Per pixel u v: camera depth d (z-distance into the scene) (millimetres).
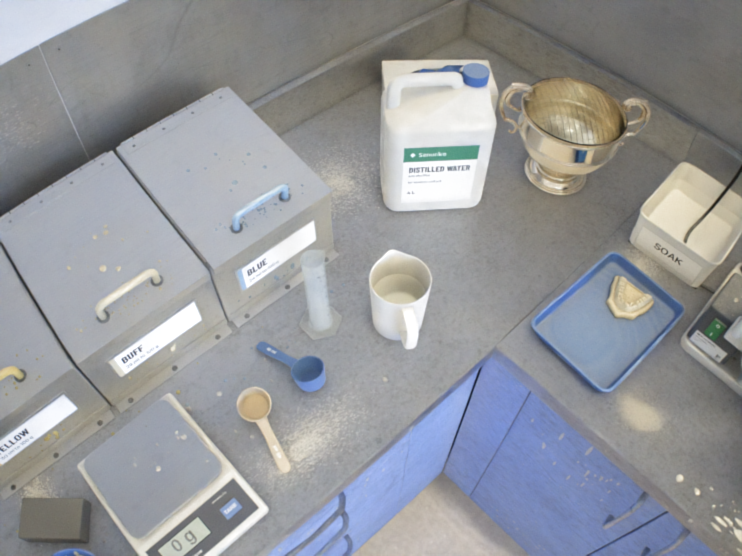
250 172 907
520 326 950
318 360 883
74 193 852
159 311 798
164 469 766
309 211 906
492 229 1066
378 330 937
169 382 892
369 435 847
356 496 1039
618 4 1081
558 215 1087
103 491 745
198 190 881
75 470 806
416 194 1049
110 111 909
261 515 763
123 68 876
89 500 781
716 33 956
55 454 815
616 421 854
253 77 1084
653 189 1130
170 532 729
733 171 1073
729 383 874
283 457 816
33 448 785
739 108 1007
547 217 1084
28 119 808
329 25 1131
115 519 735
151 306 788
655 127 1164
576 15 1173
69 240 816
